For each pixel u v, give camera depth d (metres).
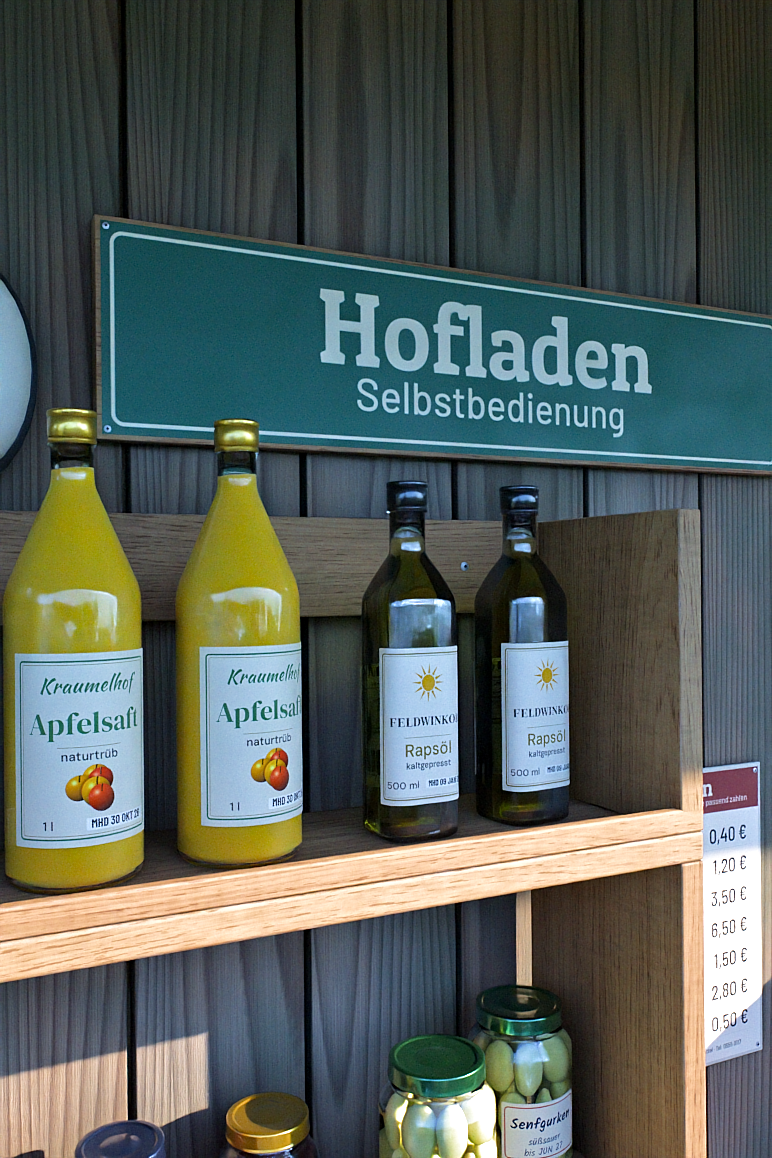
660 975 0.747
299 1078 0.821
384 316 0.840
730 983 1.025
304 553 0.786
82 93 0.748
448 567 0.844
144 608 0.730
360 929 0.847
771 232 1.066
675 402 0.981
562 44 0.944
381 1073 0.855
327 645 0.834
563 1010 0.858
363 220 0.851
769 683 1.061
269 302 0.794
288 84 0.821
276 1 0.817
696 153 1.024
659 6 0.997
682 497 1.007
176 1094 0.776
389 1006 0.858
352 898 0.608
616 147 0.972
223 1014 0.793
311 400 0.810
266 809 0.649
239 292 0.783
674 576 0.730
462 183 0.895
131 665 0.623
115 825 0.610
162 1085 0.771
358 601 0.806
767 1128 1.057
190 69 0.785
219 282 0.776
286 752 0.661
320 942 0.830
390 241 0.862
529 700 0.747
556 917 0.866
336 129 0.840
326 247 0.836
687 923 0.727
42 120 0.735
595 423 0.937
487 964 0.903
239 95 0.802
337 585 0.798
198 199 0.787
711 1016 1.014
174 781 0.776
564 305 0.922
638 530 0.765
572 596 0.841
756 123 1.057
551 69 0.939
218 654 0.643
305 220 0.828
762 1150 1.053
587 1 0.957
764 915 1.056
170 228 0.760
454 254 0.893
